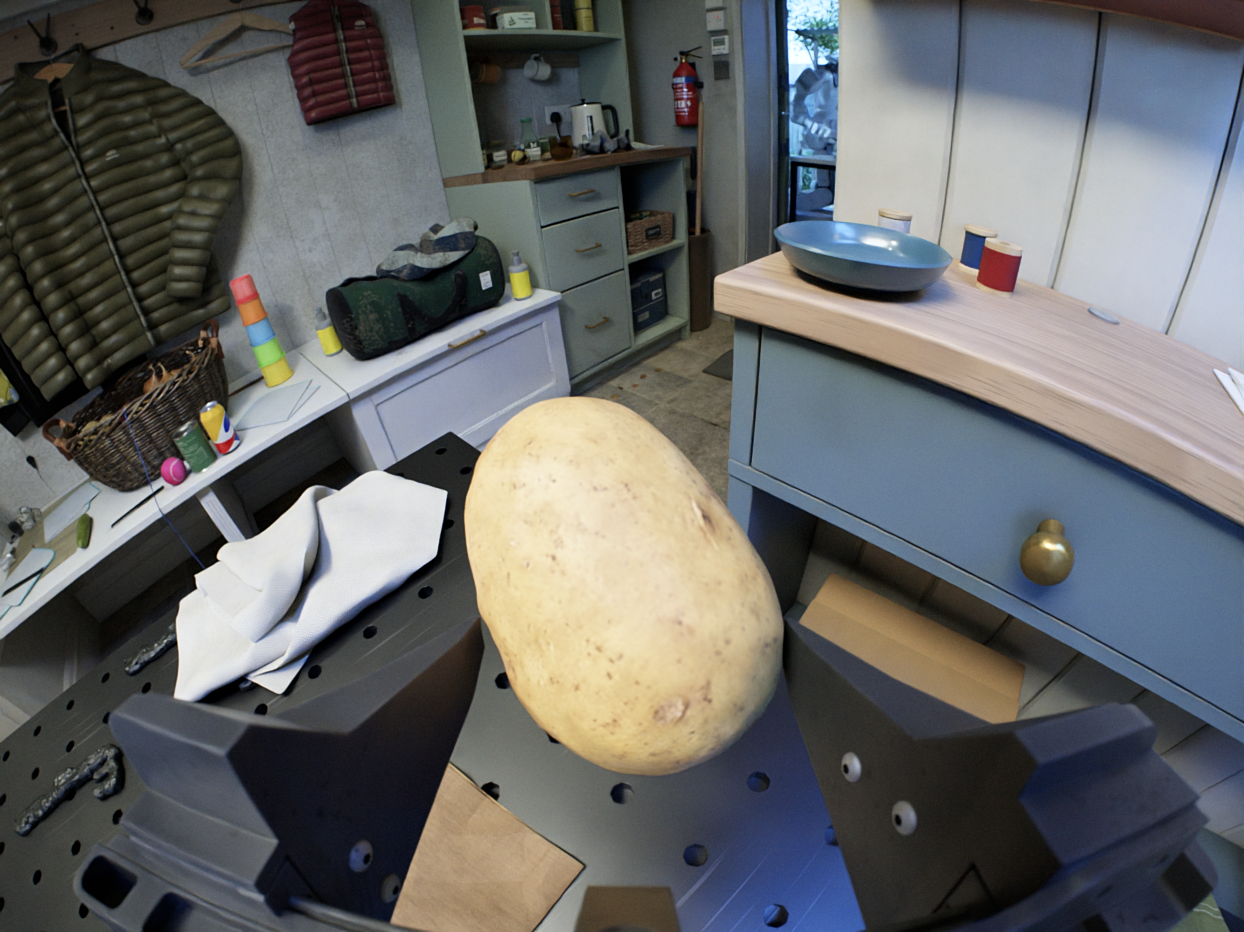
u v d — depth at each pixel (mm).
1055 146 206
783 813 218
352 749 67
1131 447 143
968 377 191
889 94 266
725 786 234
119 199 807
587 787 241
